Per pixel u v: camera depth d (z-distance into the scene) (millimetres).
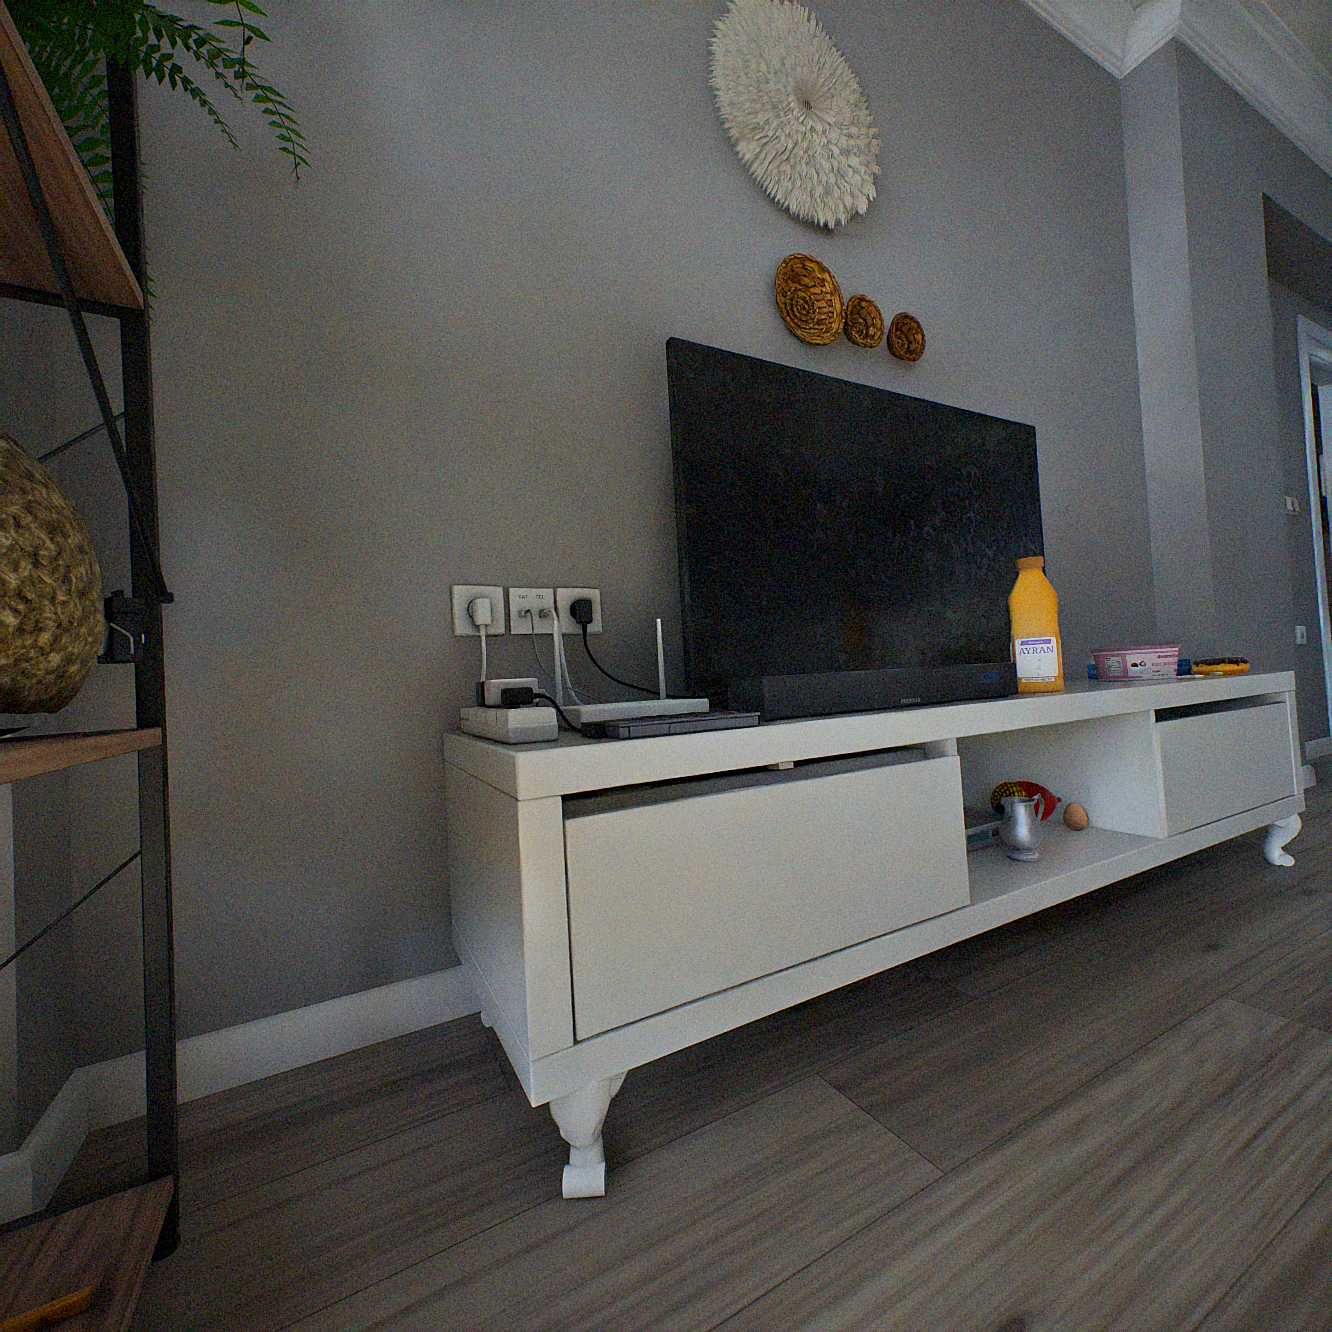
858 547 1245
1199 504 2056
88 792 807
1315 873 1419
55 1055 736
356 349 985
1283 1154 642
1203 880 1409
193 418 880
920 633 1321
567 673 1034
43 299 595
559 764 615
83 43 568
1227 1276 522
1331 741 2970
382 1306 535
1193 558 2075
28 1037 676
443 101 1072
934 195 1700
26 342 741
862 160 1507
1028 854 1099
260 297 927
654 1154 683
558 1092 600
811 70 1410
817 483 1201
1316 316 3193
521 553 1096
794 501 1171
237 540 897
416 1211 628
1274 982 968
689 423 1066
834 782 791
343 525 963
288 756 913
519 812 596
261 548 910
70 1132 731
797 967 748
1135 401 2175
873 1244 564
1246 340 2253
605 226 1210
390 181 1023
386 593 987
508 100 1128
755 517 1124
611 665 1168
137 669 607
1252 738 1383
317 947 919
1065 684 1458
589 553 1158
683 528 1050
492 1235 595
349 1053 913
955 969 1057
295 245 952
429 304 1043
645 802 715
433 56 1068
